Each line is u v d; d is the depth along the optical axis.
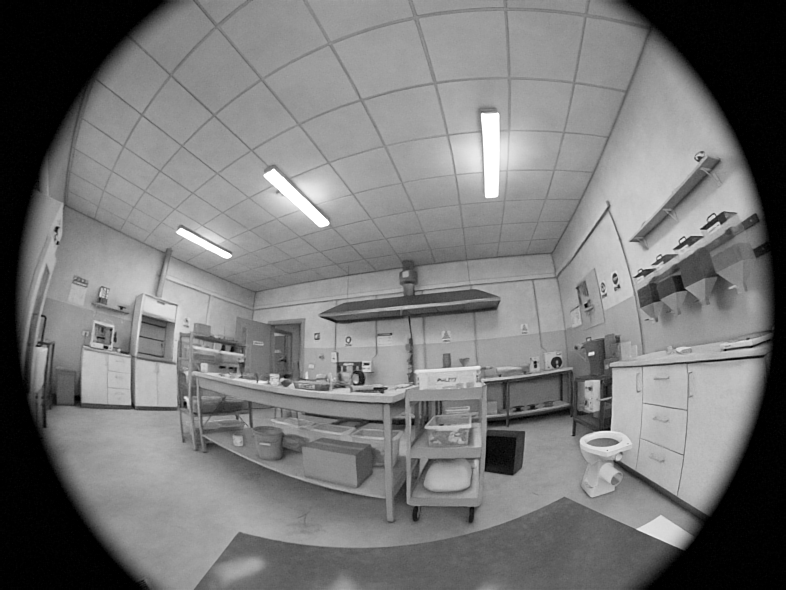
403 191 2.787
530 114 1.498
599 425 1.571
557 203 2.726
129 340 2.516
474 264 4.676
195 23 0.476
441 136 1.939
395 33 0.922
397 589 0.310
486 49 0.979
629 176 1.344
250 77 1.072
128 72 0.500
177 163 1.638
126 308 2.510
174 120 1.139
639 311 1.585
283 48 0.916
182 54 0.633
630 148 1.173
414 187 2.715
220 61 0.835
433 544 0.507
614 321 2.113
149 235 2.717
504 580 0.287
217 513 0.857
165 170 1.649
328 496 1.475
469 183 2.597
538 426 2.988
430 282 4.850
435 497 1.198
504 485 1.488
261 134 1.690
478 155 2.138
